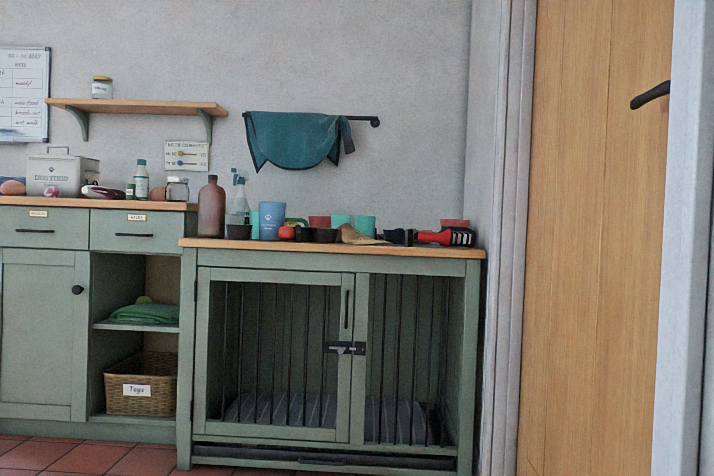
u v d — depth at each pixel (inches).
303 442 63.69
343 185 85.66
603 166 37.82
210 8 86.20
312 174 85.88
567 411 42.87
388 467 63.34
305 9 85.43
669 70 29.50
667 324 22.89
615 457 34.29
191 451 64.60
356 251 62.10
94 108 83.81
